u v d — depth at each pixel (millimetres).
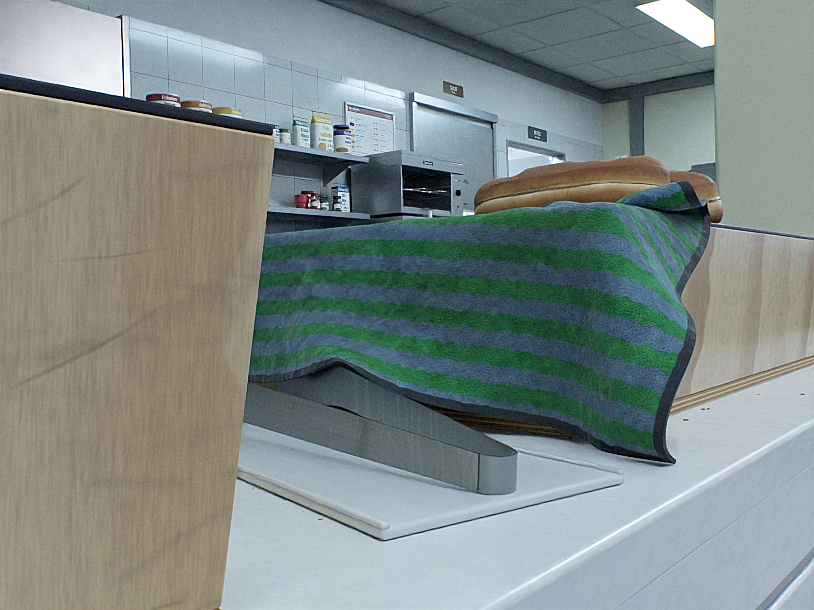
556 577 257
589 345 441
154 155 178
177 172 183
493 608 230
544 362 474
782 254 721
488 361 492
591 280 443
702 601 358
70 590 172
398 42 5175
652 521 316
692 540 349
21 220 157
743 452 424
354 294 556
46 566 167
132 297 177
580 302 451
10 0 2625
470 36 5687
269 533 301
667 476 375
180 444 190
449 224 512
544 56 6235
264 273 622
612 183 636
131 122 173
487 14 5245
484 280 495
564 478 355
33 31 2683
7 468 159
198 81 3982
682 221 509
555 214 463
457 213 4905
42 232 160
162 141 179
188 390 191
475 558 268
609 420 418
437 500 323
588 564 274
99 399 173
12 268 156
